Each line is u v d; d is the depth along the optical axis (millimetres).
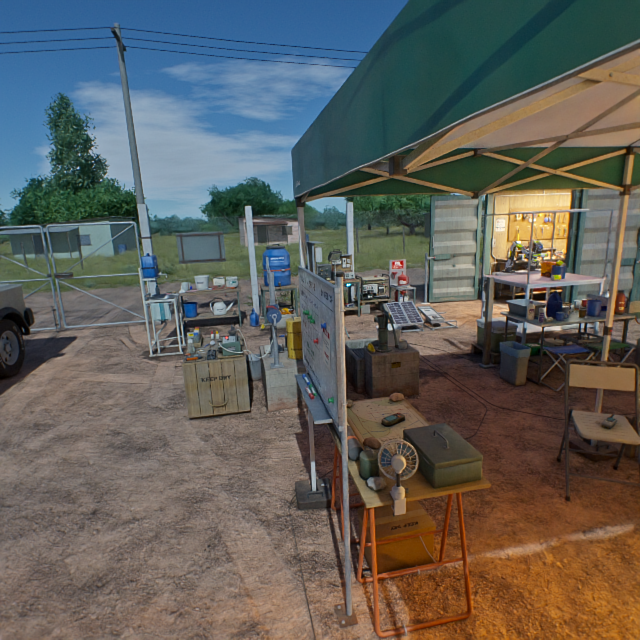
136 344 6870
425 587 2132
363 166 1128
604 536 2414
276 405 4164
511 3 521
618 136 2610
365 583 2170
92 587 2217
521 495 2792
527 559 2277
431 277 8977
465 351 5802
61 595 2177
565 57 449
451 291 9108
